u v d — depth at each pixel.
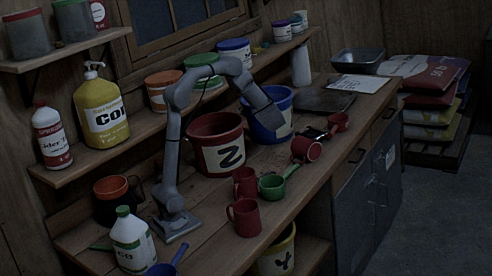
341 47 3.011
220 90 1.728
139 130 1.488
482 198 2.134
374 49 2.536
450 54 3.269
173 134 1.306
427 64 2.742
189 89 1.303
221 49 1.891
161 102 1.589
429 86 2.514
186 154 1.849
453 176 2.404
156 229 1.331
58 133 1.290
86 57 1.529
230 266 1.100
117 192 1.374
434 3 3.264
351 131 1.672
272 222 1.245
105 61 1.592
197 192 1.522
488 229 1.904
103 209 1.383
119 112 1.402
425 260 1.852
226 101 2.076
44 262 1.393
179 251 1.146
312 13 2.697
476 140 2.693
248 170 1.443
